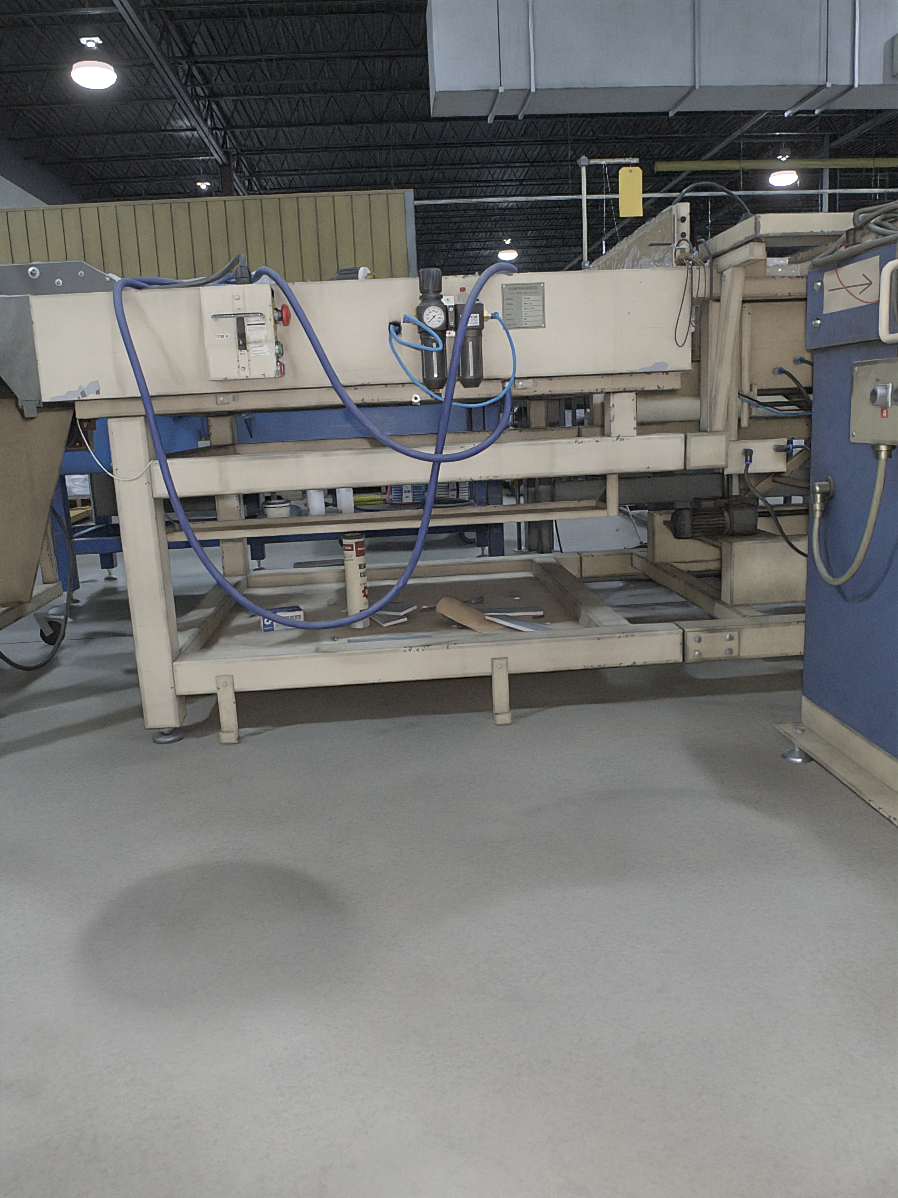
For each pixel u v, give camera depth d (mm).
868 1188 743
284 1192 773
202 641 2155
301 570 2896
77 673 2481
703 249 1789
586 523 5082
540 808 1508
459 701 2085
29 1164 811
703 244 1787
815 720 1639
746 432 2878
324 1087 897
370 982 1064
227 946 1151
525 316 1730
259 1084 905
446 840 1412
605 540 4419
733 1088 867
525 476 1827
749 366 1879
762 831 1386
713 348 1801
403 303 1710
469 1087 888
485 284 1713
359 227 8216
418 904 1230
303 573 2877
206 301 1623
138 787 1675
